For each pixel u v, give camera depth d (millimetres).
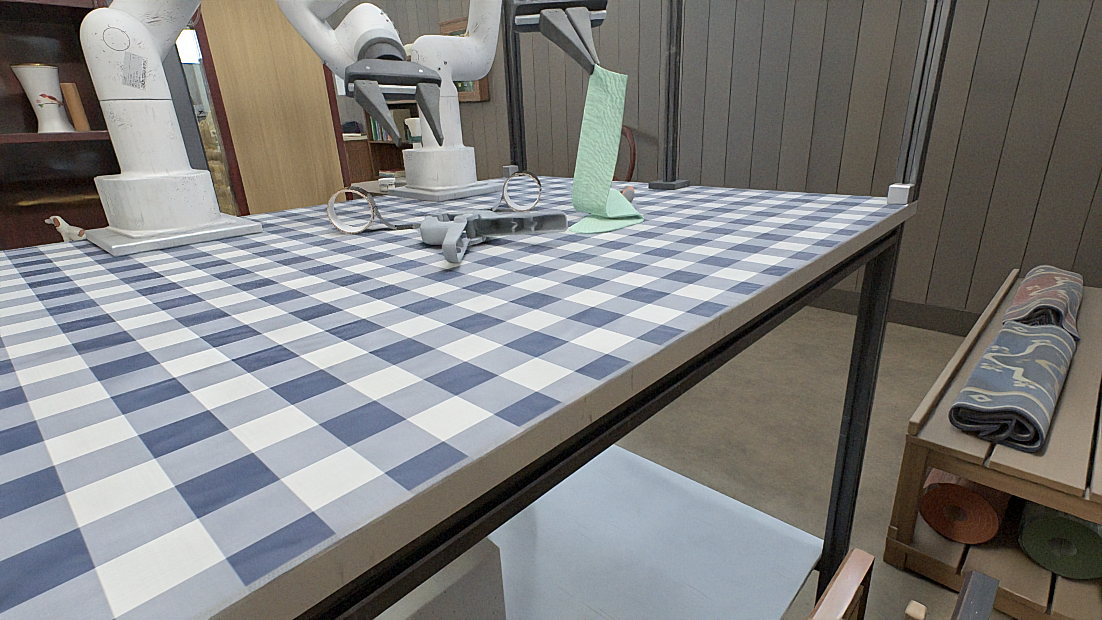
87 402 342
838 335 2642
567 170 3966
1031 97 2201
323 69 1930
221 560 214
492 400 322
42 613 196
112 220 794
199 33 1663
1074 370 1481
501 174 4470
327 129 1980
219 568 211
